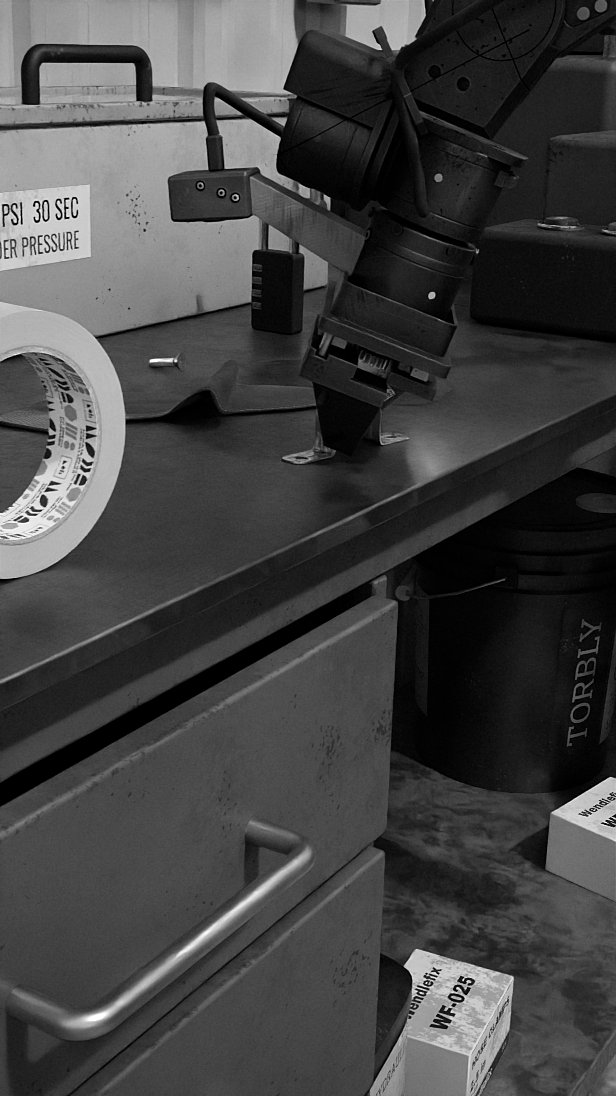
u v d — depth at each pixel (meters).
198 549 0.656
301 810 0.749
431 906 1.673
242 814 0.700
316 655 0.730
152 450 0.808
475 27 0.707
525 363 1.056
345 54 0.742
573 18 0.706
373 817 0.821
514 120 1.440
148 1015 0.665
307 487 0.751
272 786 0.719
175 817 0.652
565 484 1.995
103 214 1.071
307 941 0.783
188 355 1.048
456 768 1.950
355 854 0.811
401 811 1.875
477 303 1.190
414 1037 1.335
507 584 1.820
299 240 0.780
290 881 0.668
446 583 1.882
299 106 0.755
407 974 1.203
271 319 1.134
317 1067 0.823
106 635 0.564
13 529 0.622
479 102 0.716
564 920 1.655
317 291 1.326
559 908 1.677
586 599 1.846
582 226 1.174
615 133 1.299
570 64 1.400
